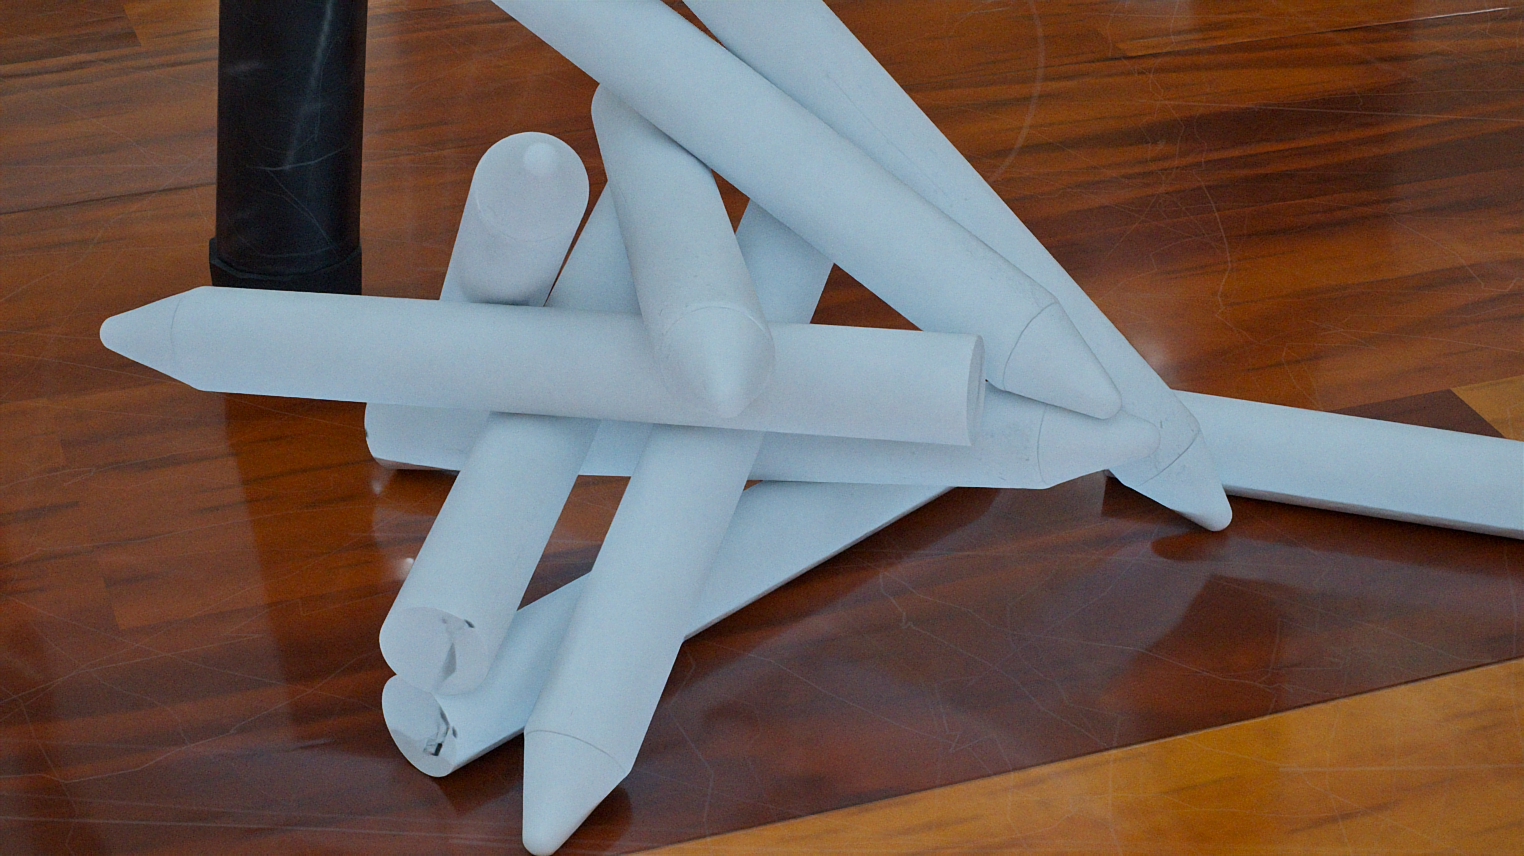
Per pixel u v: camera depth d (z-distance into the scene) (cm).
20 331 44.2
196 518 39.5
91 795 34.1
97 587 38.0
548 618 35.2
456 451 39.5
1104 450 35.5
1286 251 46.8
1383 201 48.5
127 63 53.2
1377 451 39.0
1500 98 52.3
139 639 37.0
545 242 33.0
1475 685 36.3
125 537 39.1
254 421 41.8
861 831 33.7
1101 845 33.5
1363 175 49.4
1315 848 33.4
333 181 41.9
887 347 34.3
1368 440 39.1
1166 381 43.0
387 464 40.3
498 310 35.5
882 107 37.1
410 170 49.2
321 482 40.4
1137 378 38.3
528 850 33.1
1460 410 42.3
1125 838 33.6
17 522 39.4
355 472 40.6
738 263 33.6
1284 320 44.7
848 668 36.6
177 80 52.5
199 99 51.8
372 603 37.8
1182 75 53.0
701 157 36.8
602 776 33.3
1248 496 39.9
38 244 46.7
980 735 35.3
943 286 35.3
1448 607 37.8
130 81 52.5
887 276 35.7
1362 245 47.0
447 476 40.5
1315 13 55.8
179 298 36.4
